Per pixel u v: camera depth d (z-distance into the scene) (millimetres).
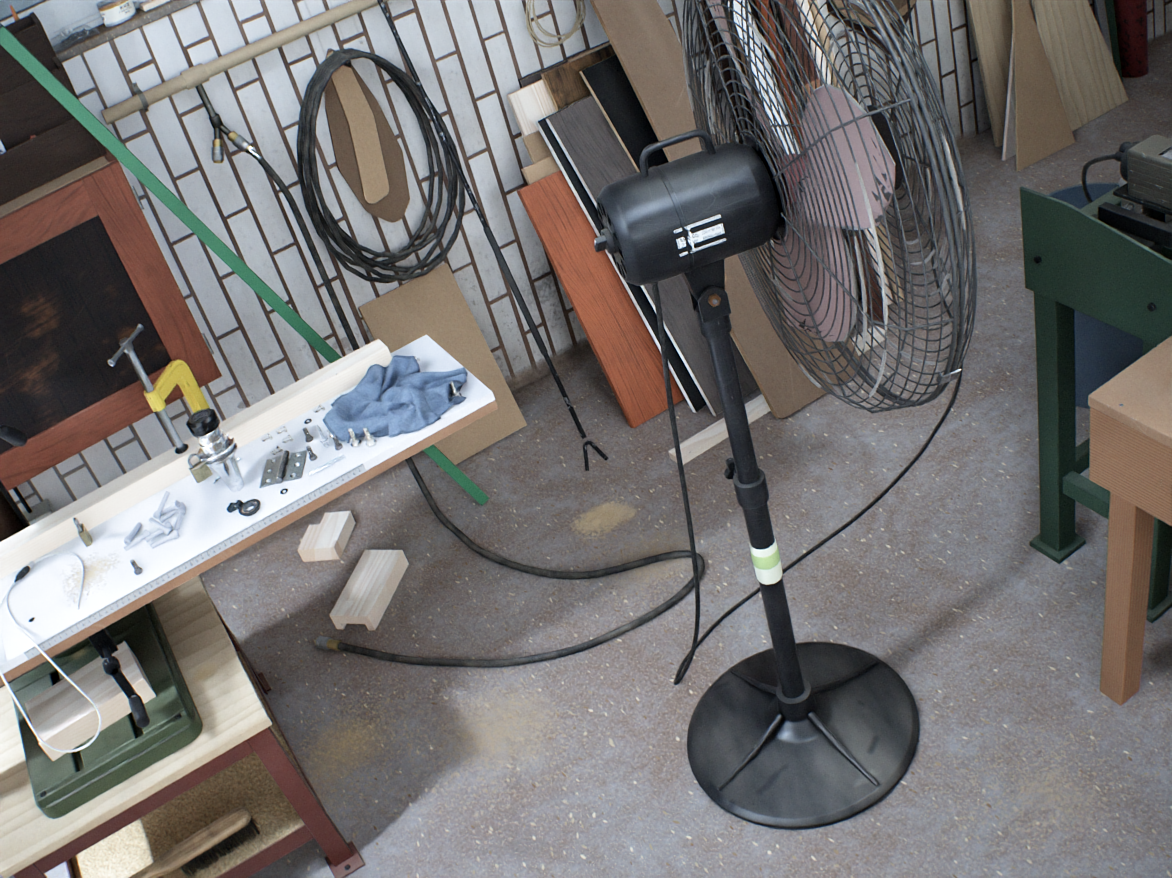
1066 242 1802
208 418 1807
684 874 1904
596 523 2679
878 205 1237
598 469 2836
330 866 2078
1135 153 1707
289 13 2506
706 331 1565
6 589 1835
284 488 1864
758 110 1390
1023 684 2031
